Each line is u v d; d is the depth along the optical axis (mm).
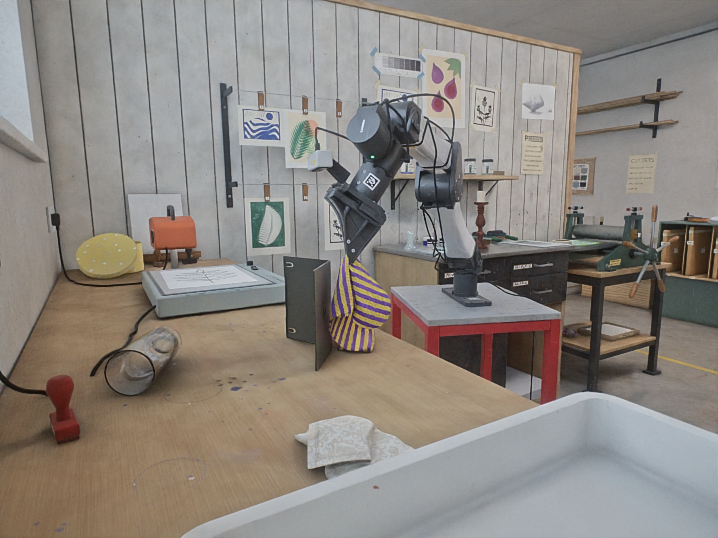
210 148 2010
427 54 2485
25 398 632
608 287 5062
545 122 2993
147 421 563
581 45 4883
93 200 1823
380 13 2319
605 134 5245
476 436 394
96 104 1785
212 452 493
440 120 2585
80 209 1806
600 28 4384
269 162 2145
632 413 440
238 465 469
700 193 4471
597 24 4279
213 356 790
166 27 1866
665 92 4467
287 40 2110
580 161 5531
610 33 4525
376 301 781
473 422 552
